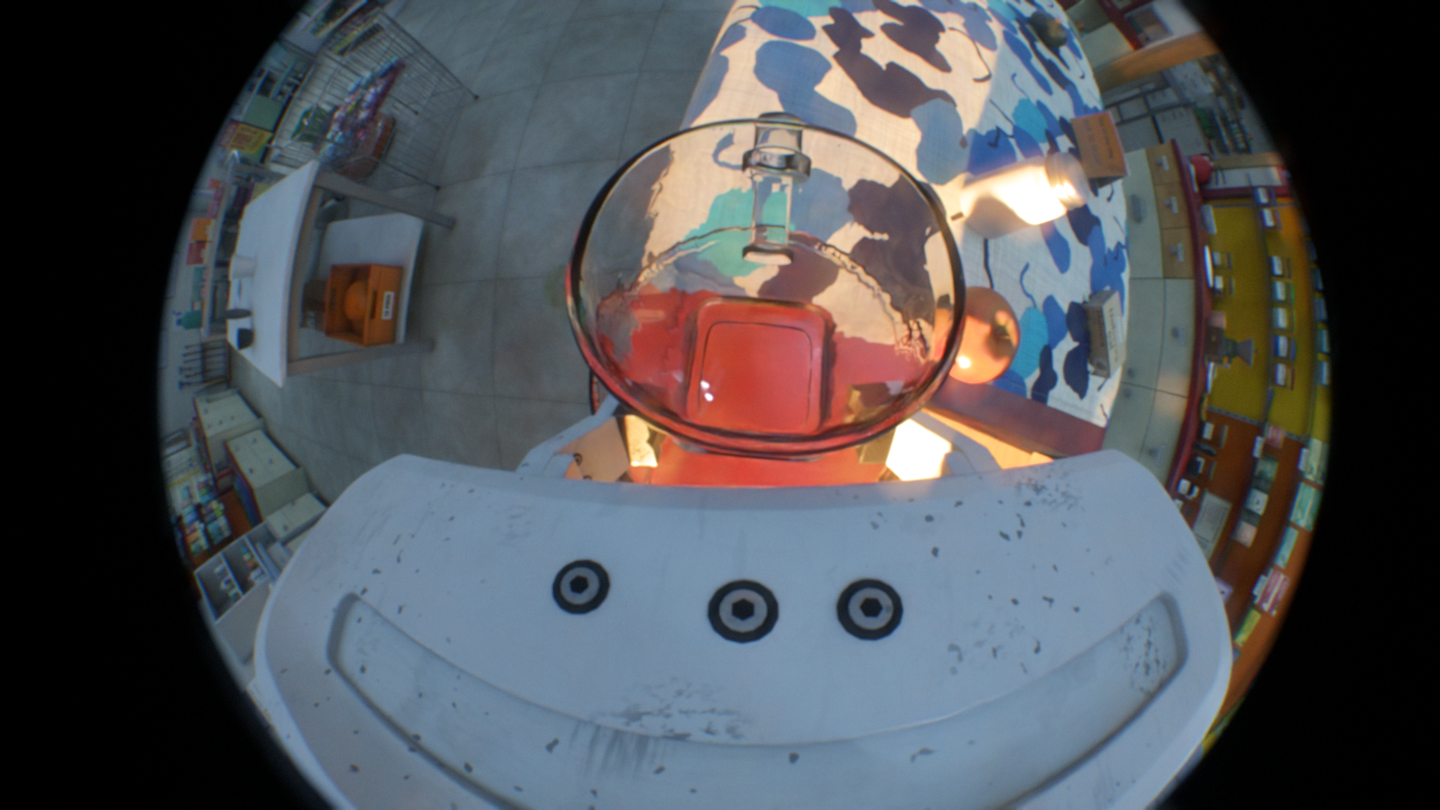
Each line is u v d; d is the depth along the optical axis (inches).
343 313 27.51
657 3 31.25
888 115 7.77
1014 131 8.06
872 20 6.79
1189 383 17.16
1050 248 9.12
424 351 37.43
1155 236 20.84
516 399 42.94
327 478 39.42
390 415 40.27
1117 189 8.81
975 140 8.09
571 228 39.44
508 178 36.37
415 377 39.98
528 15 27.49
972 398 9.85
